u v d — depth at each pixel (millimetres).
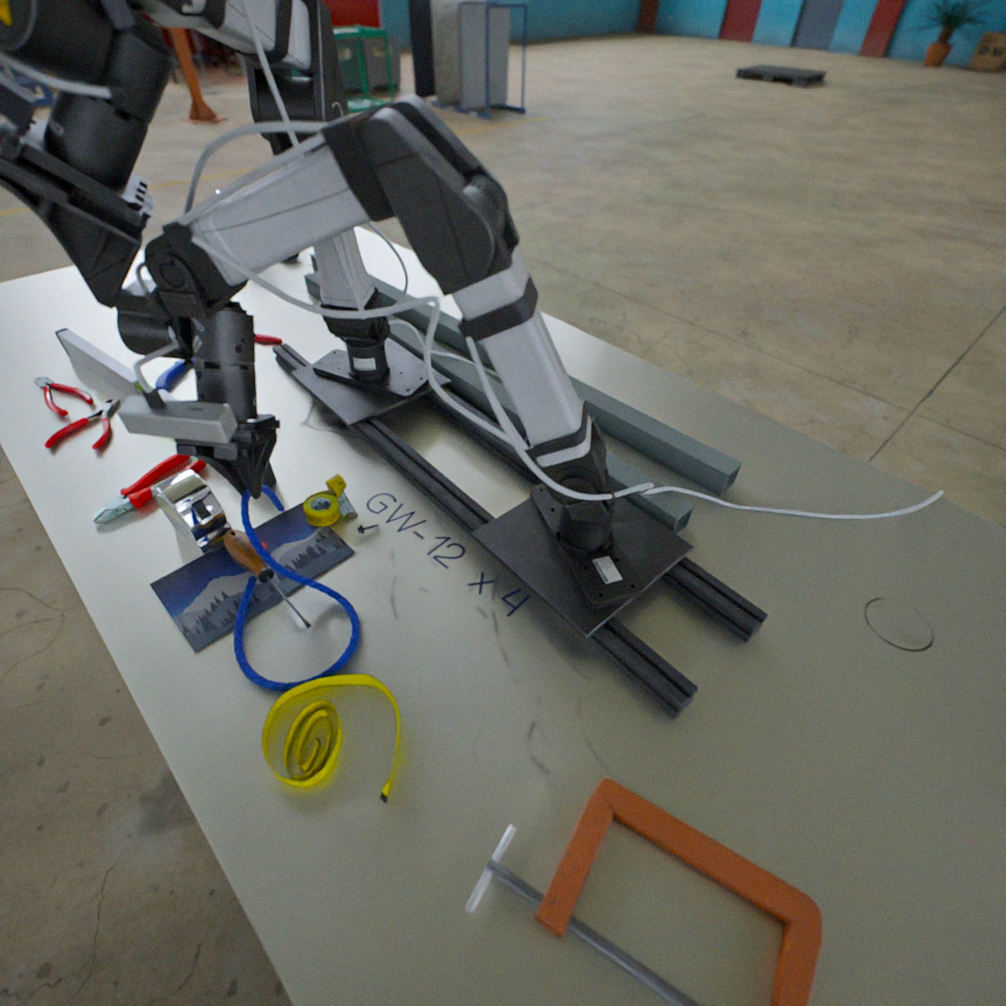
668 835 472
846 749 542
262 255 462
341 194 419
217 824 483
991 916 448
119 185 449
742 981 416
